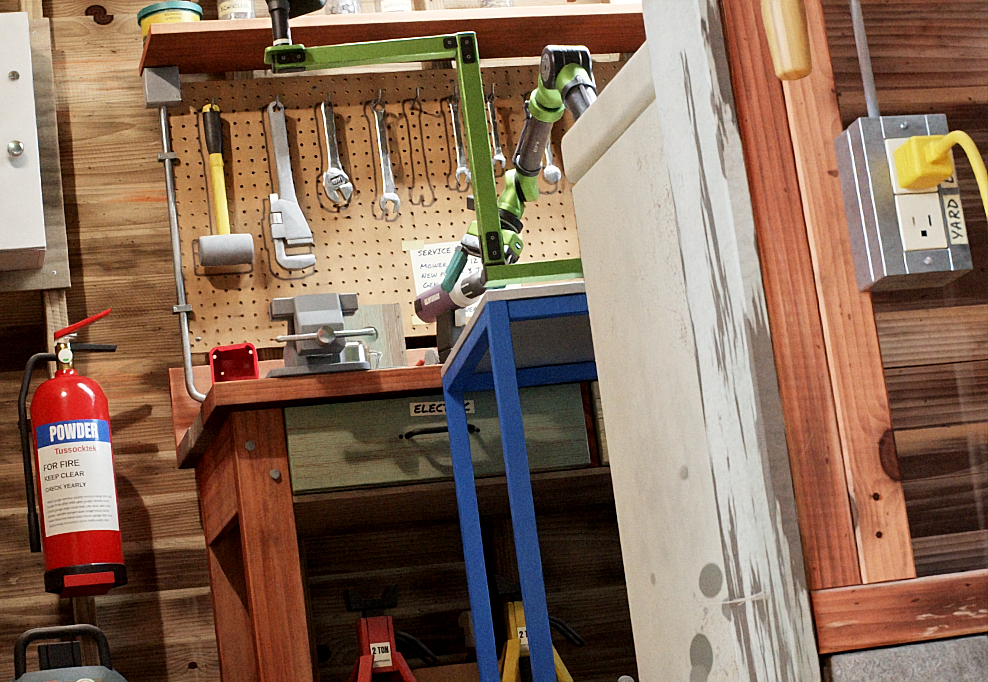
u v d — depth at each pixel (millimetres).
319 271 4392
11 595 4238
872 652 1585
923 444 1727
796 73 1600
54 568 4030
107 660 3843
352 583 4395
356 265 4412
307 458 3741
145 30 4293
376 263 4423
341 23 4284
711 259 1666
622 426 2286
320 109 4465
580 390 3878
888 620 1588
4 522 4262
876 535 1599
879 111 1781
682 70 1693
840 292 1635
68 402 4074
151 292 4429
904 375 1738
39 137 4325
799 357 1617
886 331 1740
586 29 4493
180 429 4264
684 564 2134
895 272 1591
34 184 4148
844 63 1787
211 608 4321
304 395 3729
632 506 2274
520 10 4376
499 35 4462
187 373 4268
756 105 1653
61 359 4131
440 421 3808
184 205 4358
